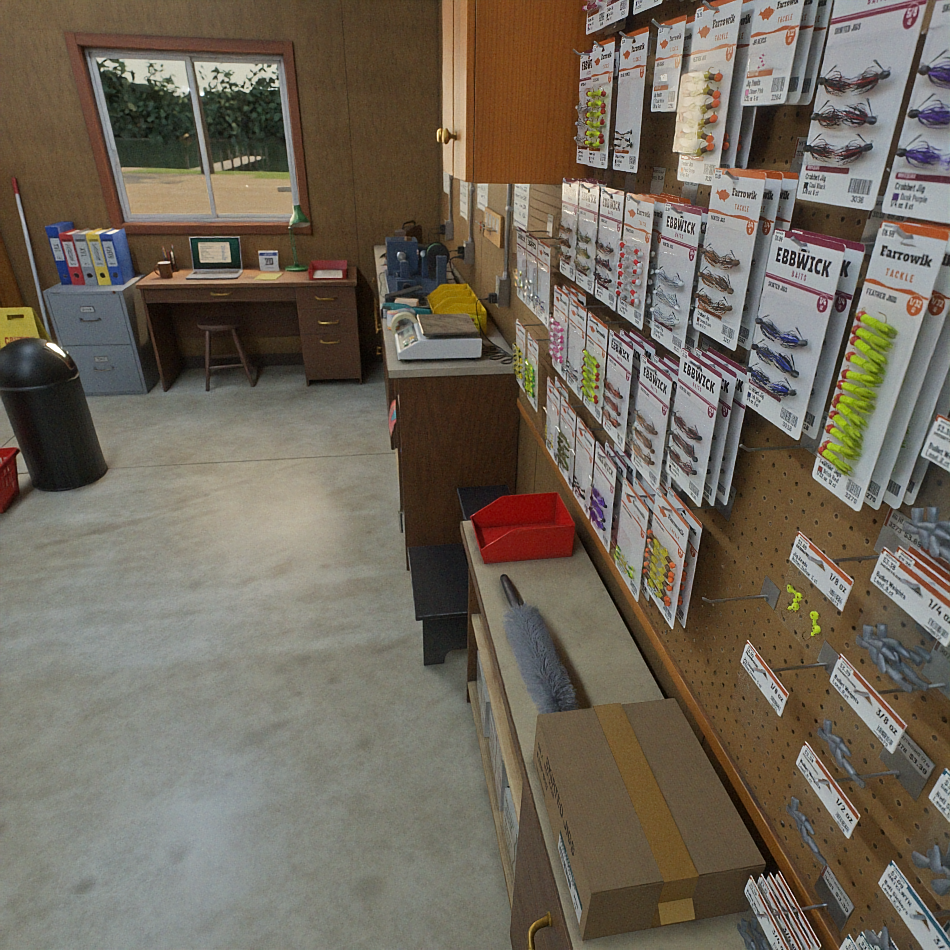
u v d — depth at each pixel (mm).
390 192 4485
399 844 1651
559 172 1402
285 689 2099
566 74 1313
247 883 1559
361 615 2426
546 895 989
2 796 1747
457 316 2453
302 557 2746
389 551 2797
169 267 4171
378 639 2313
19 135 3981
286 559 2731
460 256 3241
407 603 2493
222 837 1658
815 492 755
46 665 2171
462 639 2174
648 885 801
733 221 750
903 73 514
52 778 1798
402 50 4093
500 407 2382
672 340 936
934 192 496
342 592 2544
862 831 712
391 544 2845
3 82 3842
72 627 2337
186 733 1940
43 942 1438
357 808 1736
